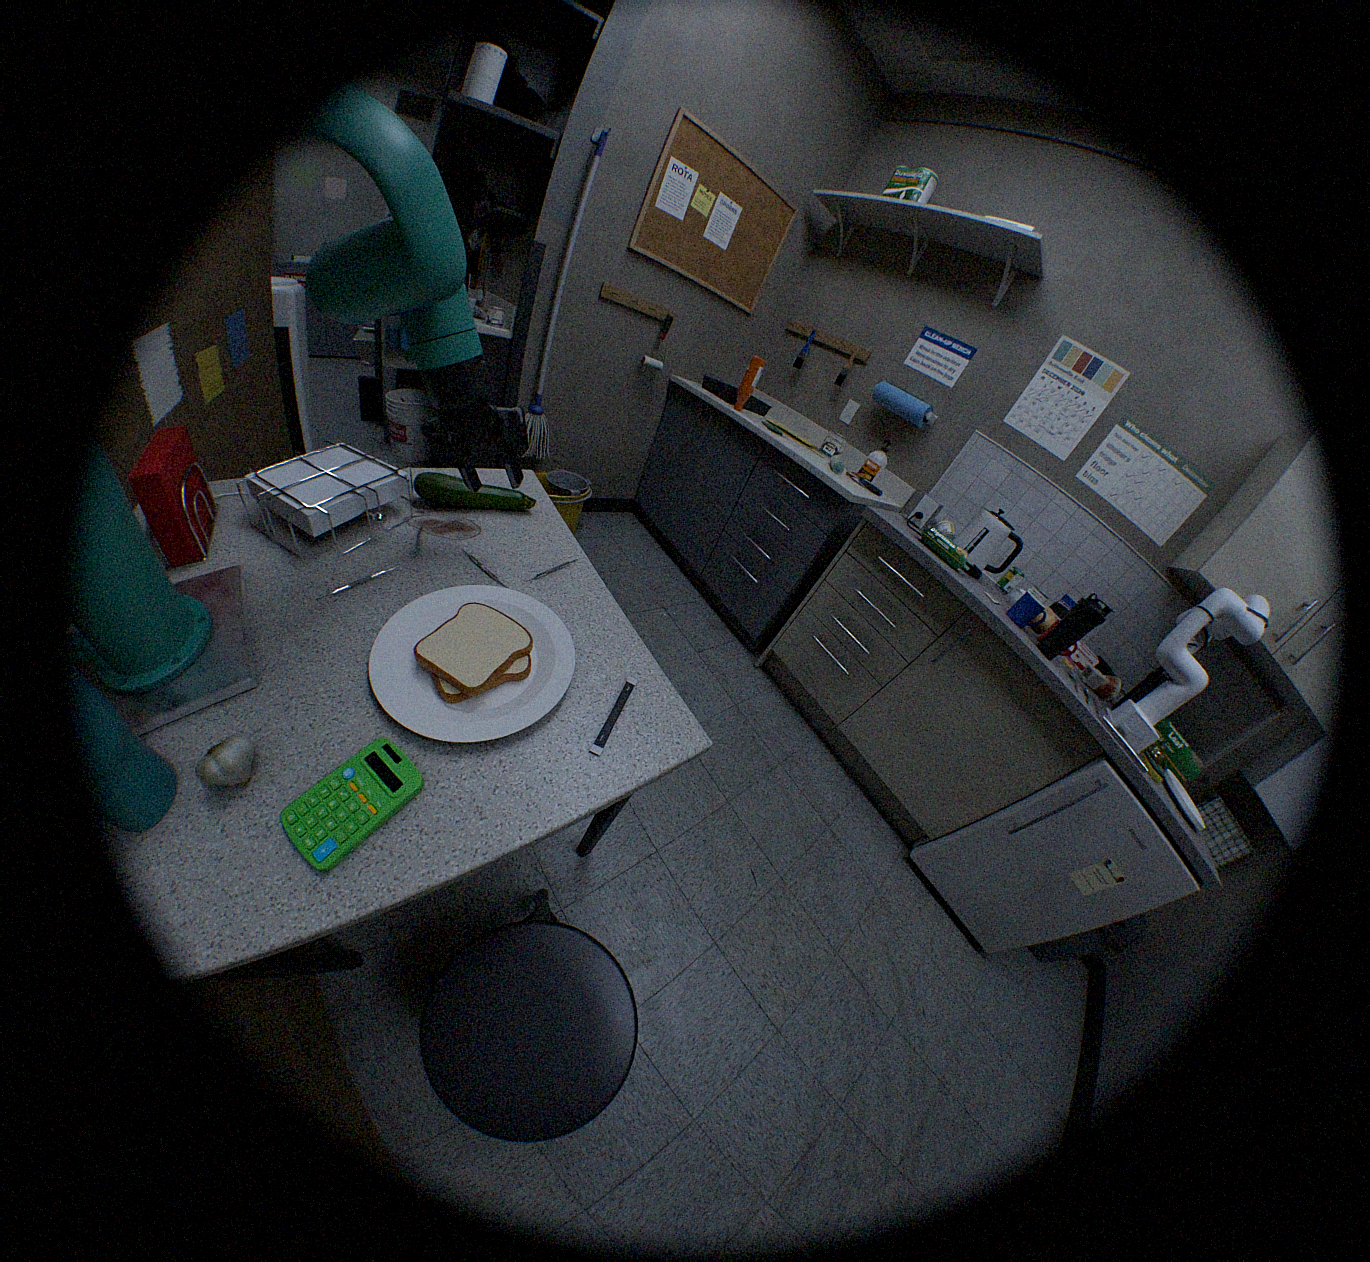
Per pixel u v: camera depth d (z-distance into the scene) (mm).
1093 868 699
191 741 165
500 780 289
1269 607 462
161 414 268
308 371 920
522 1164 313
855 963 865
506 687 355
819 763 1415
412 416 1556
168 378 266
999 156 756
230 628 228
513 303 1171
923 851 1135
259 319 554
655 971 708
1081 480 993
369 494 384
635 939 749
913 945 954
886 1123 514
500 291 1307
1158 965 725
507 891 714
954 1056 679
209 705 189
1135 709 658
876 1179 392
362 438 1695
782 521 1431
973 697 990
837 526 1276
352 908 171
